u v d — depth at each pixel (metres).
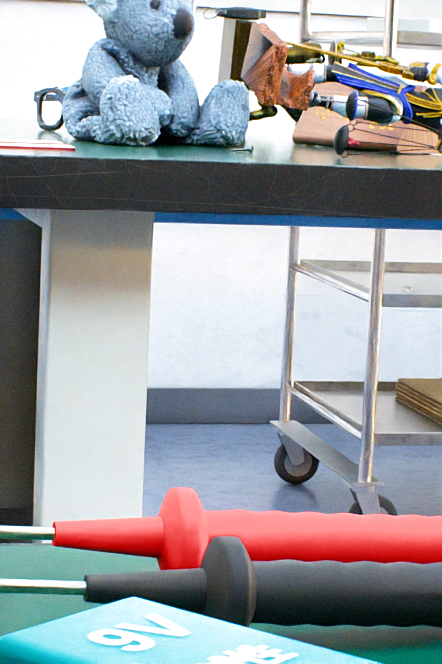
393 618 0.267
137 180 1.563
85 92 1.869
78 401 1.757
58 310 1.740
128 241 1.746
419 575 0.268
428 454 4.315
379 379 4.657
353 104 1.715
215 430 4.485
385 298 3.369
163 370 4.520
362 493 3.416
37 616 0.273
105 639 0.201
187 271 4.497
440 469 4.156
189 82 1.871
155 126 1.781
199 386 4.548
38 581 0.256
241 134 1.841
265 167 1.588
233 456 4.197
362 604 0.265
